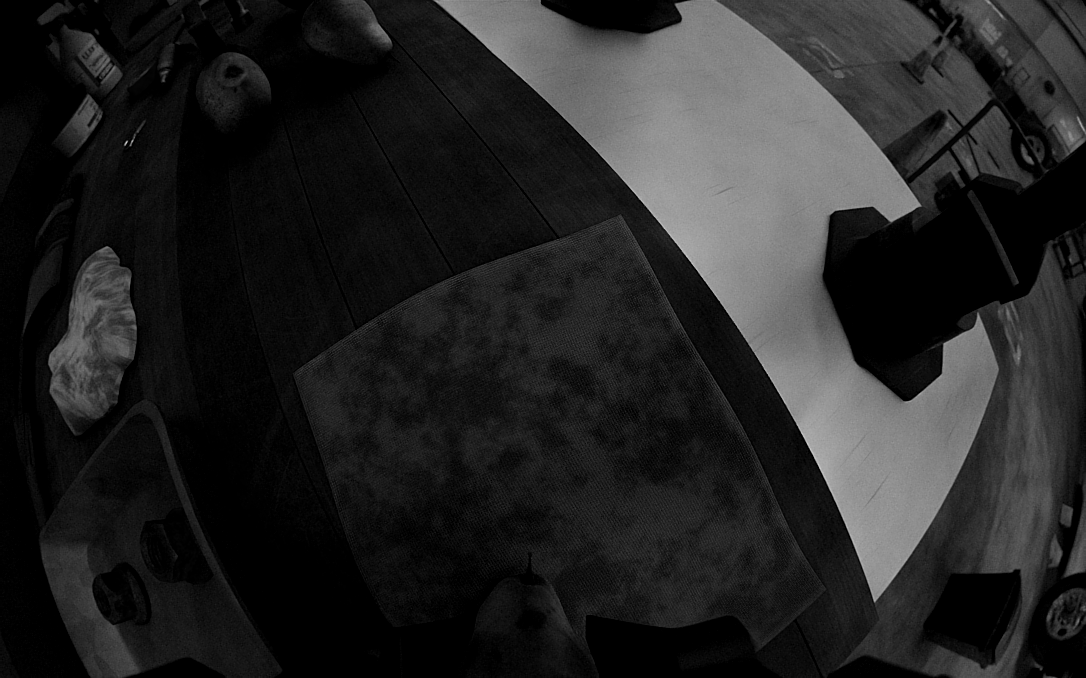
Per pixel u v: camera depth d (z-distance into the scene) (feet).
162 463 0.483
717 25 1.284
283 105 0.777
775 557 0.482
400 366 0.574
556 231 0.650
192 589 0.432
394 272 0.626
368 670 0.173
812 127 1.085
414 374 0.571
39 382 0.535
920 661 2.154
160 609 0.404
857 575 0.460
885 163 1.071
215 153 0.738
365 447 0.537
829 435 0.756
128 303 0.588
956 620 1.857
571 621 0.466
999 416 3.282
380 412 0.553
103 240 0.675
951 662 1.916
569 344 0.588
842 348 0.823
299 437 0.542
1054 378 3.425
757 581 0.472
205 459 0.467
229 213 0.673
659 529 0.507
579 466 0.536
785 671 0.413
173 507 0.477
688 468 0.532
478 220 0.656
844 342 0.828
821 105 1.143
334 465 0.527
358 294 0.614
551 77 1.084
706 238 0.906
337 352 0.579
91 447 0.502
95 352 0.497
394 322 0.595
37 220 0.737
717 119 1.050
